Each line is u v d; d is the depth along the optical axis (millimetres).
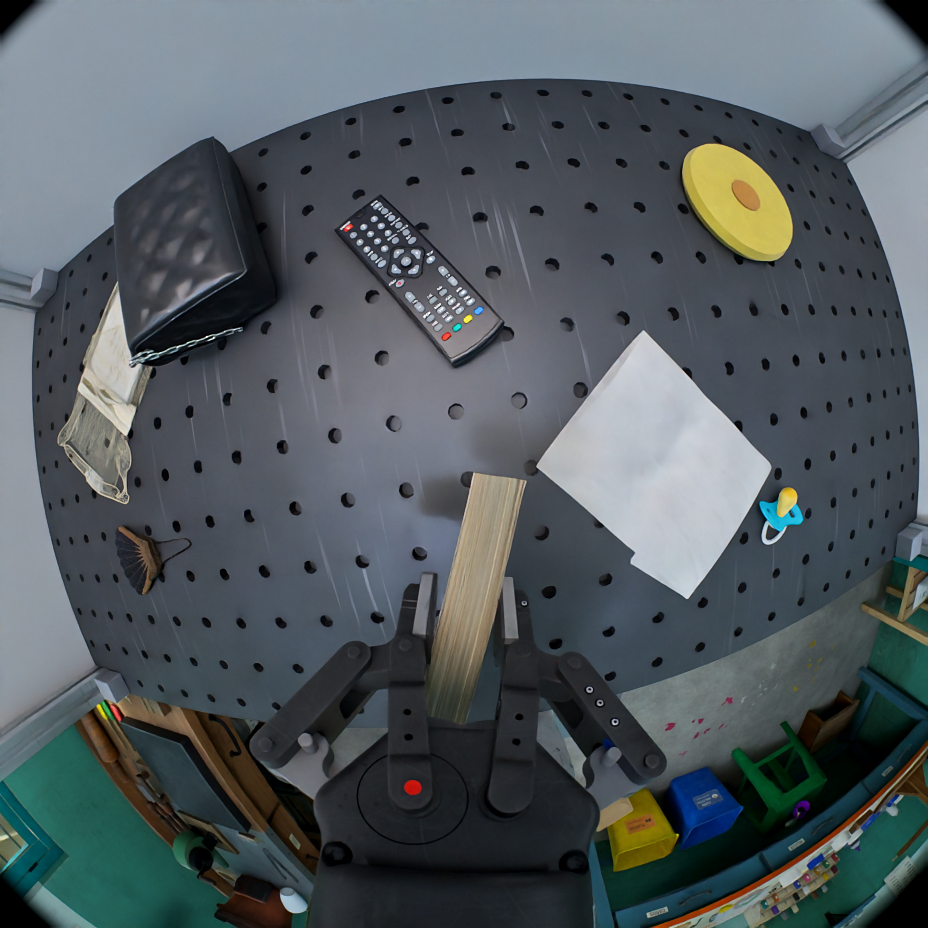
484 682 320
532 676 119
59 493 331
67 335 313
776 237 254
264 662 329
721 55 177
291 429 309
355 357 302
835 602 1016
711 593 305
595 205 283
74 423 317
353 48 199
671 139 270
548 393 298
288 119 273
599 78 262
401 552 313
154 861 451
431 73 253
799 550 298
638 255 285
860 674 1002
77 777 415
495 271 303
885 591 996
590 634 312
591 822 70
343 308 299
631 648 312
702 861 784
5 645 195
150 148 220
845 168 247
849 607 1014
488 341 278
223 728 673
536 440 301
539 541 307
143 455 318
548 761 91
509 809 71
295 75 213
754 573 302
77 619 347
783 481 294
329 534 314
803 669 1044
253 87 209
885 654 911
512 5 164
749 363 287
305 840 735
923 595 664
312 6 135
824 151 245
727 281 282
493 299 294
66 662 296
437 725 103
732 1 91
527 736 94
